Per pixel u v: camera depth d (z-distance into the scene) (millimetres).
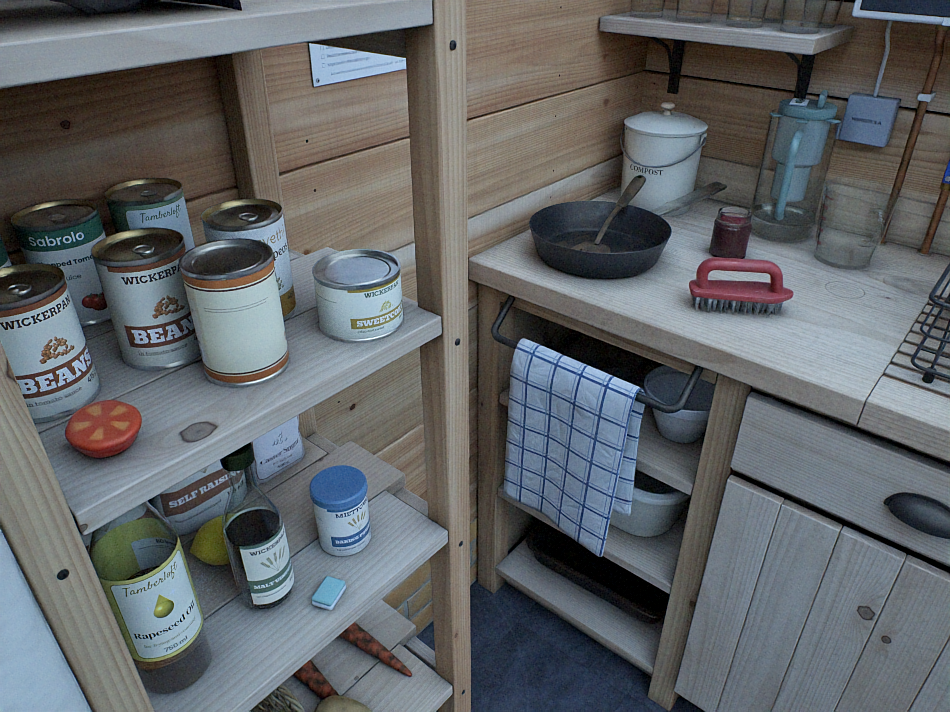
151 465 535
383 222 1130
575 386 1199
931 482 935
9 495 448
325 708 986
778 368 1005
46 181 730
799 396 999
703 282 1129
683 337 1084
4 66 369
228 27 456
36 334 546
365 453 1028
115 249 620
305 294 778
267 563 754
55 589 496
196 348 663
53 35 388
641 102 1636
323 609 796
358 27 534
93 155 757
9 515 452
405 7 561
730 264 1109
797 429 1033
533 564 1750
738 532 1180
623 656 1634
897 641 1066
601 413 1181
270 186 890
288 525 905
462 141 665
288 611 793
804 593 1143
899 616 1047
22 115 692
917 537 979
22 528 462
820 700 1212
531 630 1705
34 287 557
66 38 387
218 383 626
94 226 690
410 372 1316
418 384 1349
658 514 1421
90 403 603
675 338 1095
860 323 1117
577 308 1198
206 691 710
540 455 1326
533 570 1734
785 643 1211
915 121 1266
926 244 1335
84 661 535
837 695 1183
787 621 1189
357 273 689
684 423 1283
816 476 1043
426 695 1059
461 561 953
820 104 1274
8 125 686
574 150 1487
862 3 1140
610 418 1172
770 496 1118
